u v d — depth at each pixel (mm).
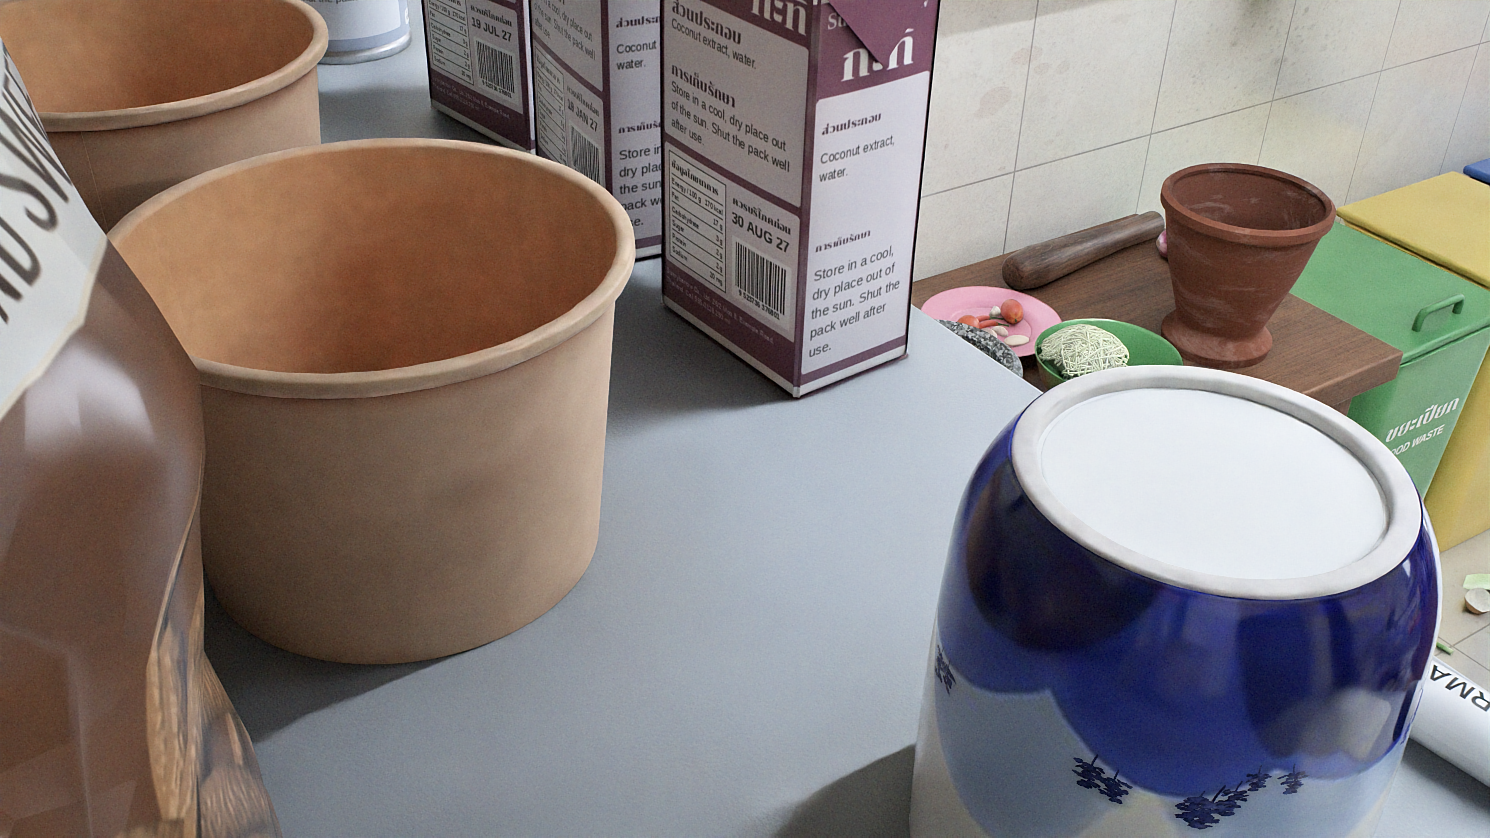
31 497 119
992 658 214
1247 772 200
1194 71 2025
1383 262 2118
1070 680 202
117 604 133
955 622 223
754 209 365
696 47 363
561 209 322
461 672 294
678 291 409
